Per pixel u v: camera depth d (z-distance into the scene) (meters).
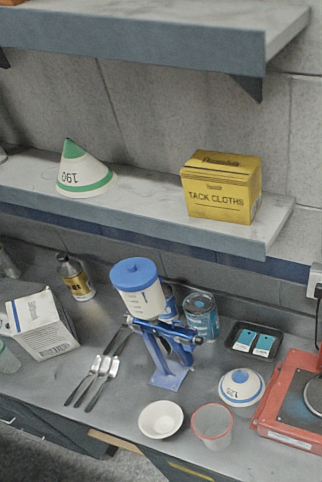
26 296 1.151
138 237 1.029
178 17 0.476
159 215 0.720
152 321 0.801
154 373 1.047
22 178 0.807
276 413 0.878
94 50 0.476
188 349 0.830
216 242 0.684
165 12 0.491
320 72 0.562
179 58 0.448
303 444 0.872
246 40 0.409
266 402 0.897
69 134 0.822
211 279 1.070
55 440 1.574
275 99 0.616
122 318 1.177
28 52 0.698
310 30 0.525
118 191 0.771
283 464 0.896
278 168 0.715
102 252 1.149
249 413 0.977
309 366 0.954
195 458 0.908
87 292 1.198
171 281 1.122
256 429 0.942
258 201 0.712
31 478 1.825
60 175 0.753
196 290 1.109
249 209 0.667
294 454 0.910
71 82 0.718
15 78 0.754
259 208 0.728
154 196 0.759
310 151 0.667
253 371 1.038
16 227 1.201
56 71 0.710
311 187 0.724
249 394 0.978
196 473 1.049
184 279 1.115
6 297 1.150
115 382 1.039
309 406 0.850
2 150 0.838
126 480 1.812
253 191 0.664
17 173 0.820
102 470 1.843
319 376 0.880
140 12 0.493
